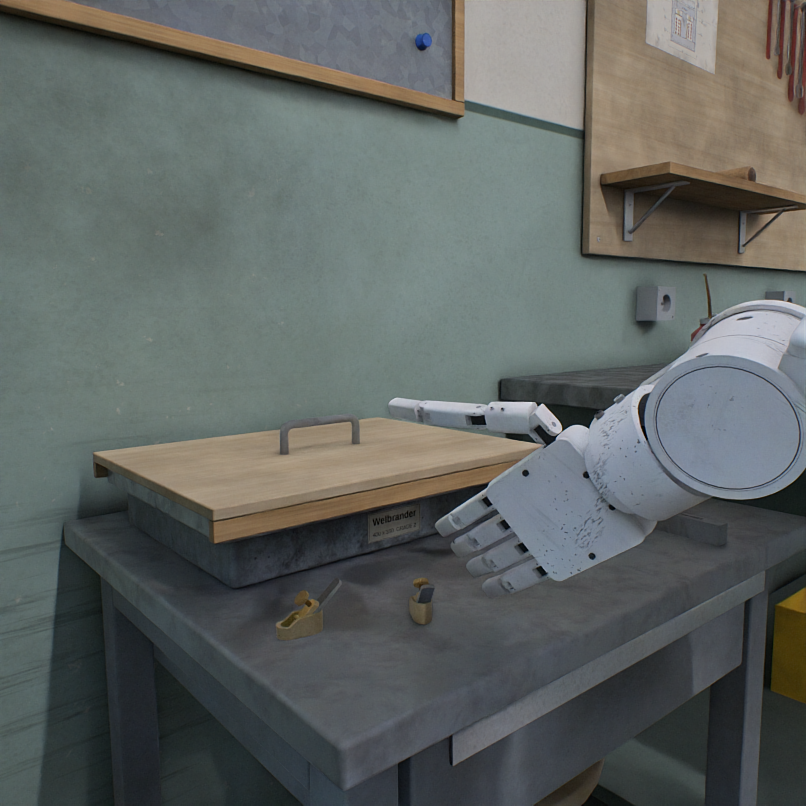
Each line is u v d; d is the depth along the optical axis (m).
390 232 1.119
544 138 1.332
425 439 0.879
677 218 1.610
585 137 1.397
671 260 1.616
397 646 0.511
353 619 0.558
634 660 0.613
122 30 0.819
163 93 0.875
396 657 0.495
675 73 1.553
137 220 0.869
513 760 0.560
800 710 1.472
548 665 0.508
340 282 1.067
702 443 0.347
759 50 1.786
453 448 0.817
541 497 0.448
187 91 0.894
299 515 0.621
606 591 0.609
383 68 1.068
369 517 0.706
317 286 1.042
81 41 0.811
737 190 1.491
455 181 1.198
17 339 0.796
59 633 0.853
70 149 0.814
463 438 0.883
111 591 0.812
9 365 0.793
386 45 1.068
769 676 1.611
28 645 0.832
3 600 0.810
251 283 0.974
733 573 0.685
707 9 1.613
